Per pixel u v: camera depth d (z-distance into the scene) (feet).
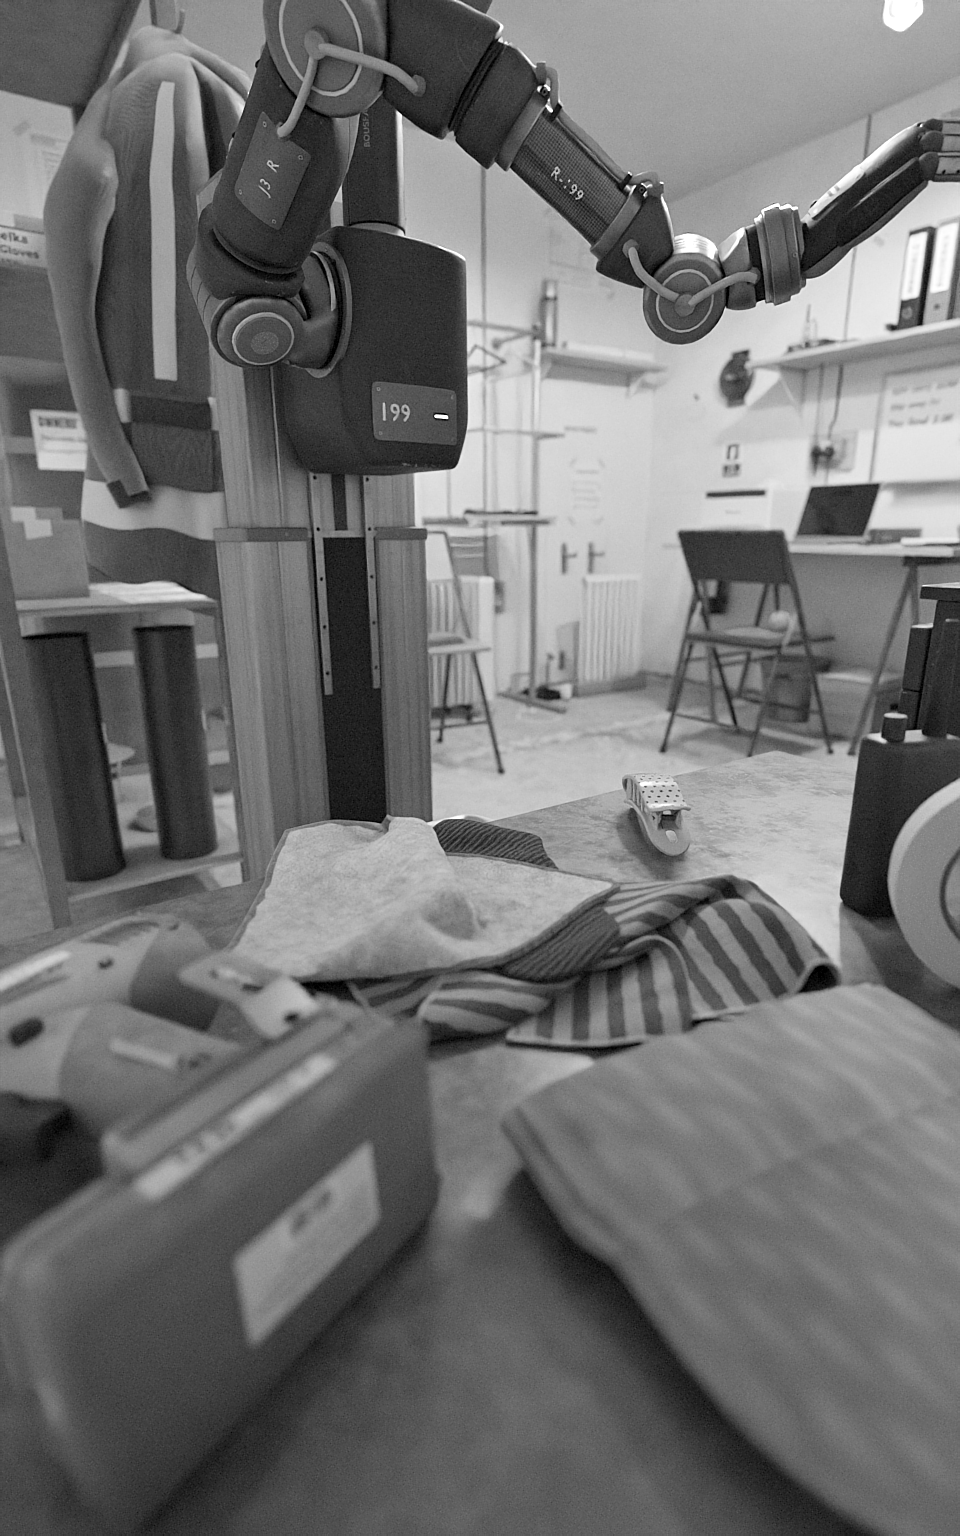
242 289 2.276
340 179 2.093
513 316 11.938
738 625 13.174
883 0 7.932
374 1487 0.676
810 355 10.422
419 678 3.708
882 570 11.028
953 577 10.278
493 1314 0.824
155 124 4.040
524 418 12.470
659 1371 0.768
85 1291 0.579
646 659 15.041
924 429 10.222
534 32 8.420
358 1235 0.812
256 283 2.260
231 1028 1.298
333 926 1.583
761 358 11.999
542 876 1.742
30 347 6.063
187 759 5.557
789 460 11.905
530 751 10.055
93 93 5.948
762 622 12.780
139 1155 0.714
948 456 10.041
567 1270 0.873
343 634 3.412
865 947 1.539
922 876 1.331
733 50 8.754
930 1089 1.023
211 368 4.396
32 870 6.611
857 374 10.851
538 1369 0.770
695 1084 1.000
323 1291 0.779
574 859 1.952
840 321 10.919
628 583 14.548
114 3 4.981
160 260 4.188
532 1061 1.215
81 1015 1.038
